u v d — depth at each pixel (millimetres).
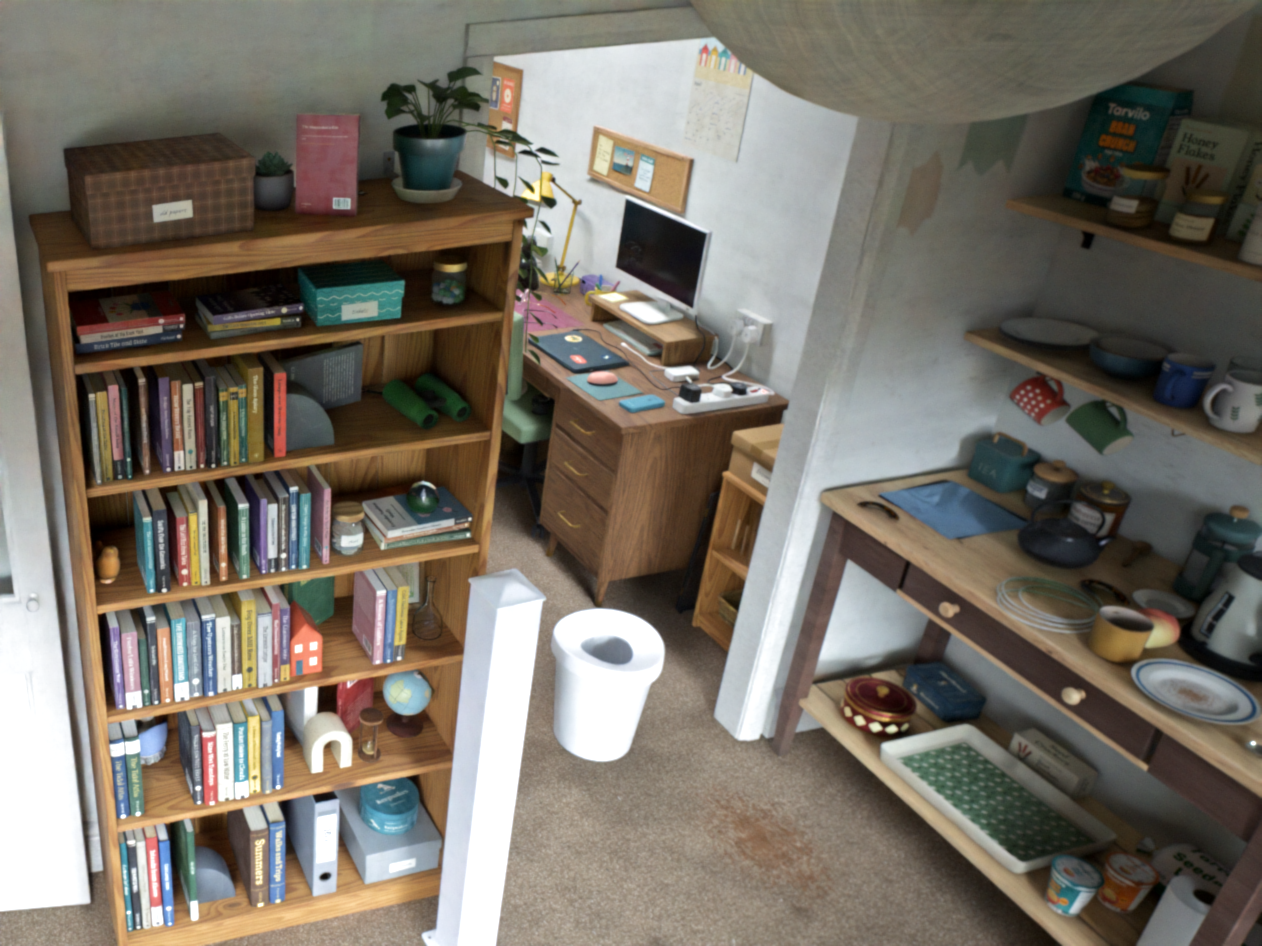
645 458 3579
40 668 2489
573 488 3867
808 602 2987
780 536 2970
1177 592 2404
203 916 2709
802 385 2815
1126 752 2189
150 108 2094
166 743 2712
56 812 2697
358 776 2583
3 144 1945
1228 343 2347
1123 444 2462
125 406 2023
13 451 2229
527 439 4116
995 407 2887
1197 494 2448
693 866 2874
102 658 2511
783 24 653
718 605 3728
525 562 4144
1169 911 2224
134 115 2094
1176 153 2308
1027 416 2820
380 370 2414
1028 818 2680
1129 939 2383
